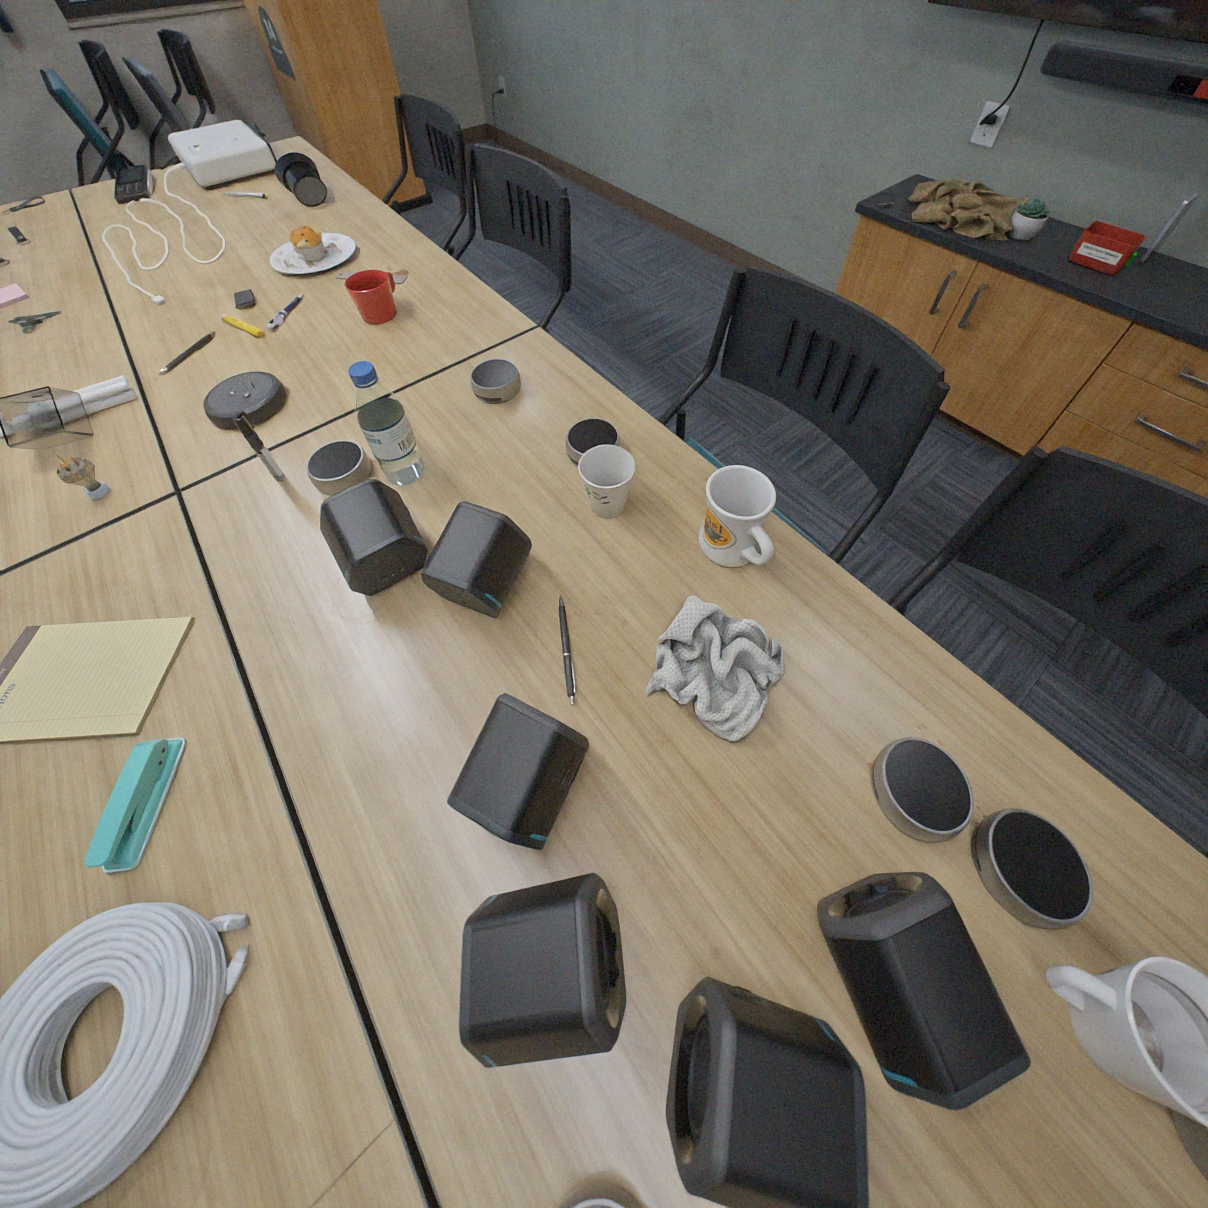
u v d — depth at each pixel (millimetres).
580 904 434
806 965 501
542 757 509
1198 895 531
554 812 528
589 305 2545
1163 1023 458
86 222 1537
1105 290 1408
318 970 502
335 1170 426
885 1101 446
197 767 615
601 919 486
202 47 2833
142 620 727
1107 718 1323
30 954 512
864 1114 372
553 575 773
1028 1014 478
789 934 515
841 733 631
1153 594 771
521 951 422
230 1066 463
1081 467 747
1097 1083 451
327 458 879
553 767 517
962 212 1599
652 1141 434
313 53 2574
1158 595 760
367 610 740
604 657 694
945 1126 437
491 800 495
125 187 1628
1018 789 592
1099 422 1548
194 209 1585
